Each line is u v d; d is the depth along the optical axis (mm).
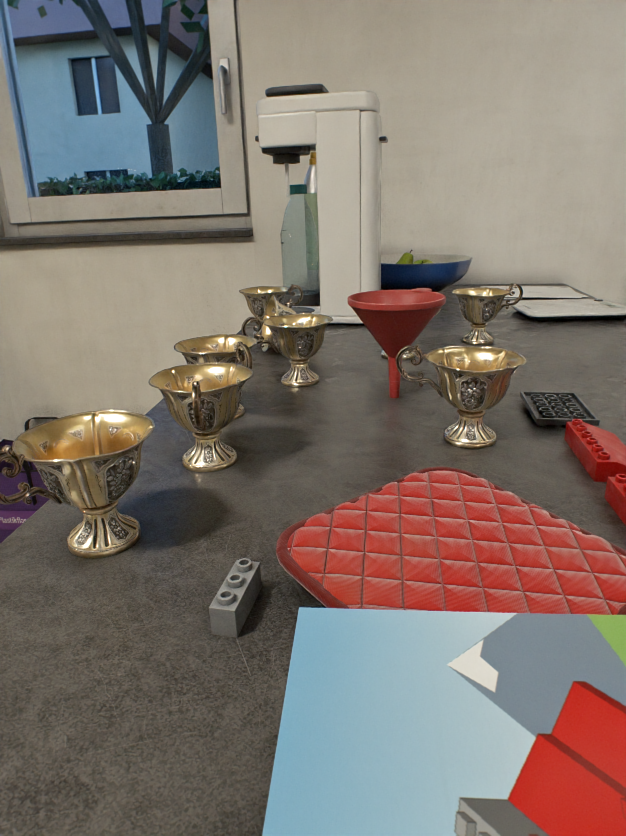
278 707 279
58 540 429
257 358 927
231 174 1761
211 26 1625
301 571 348
